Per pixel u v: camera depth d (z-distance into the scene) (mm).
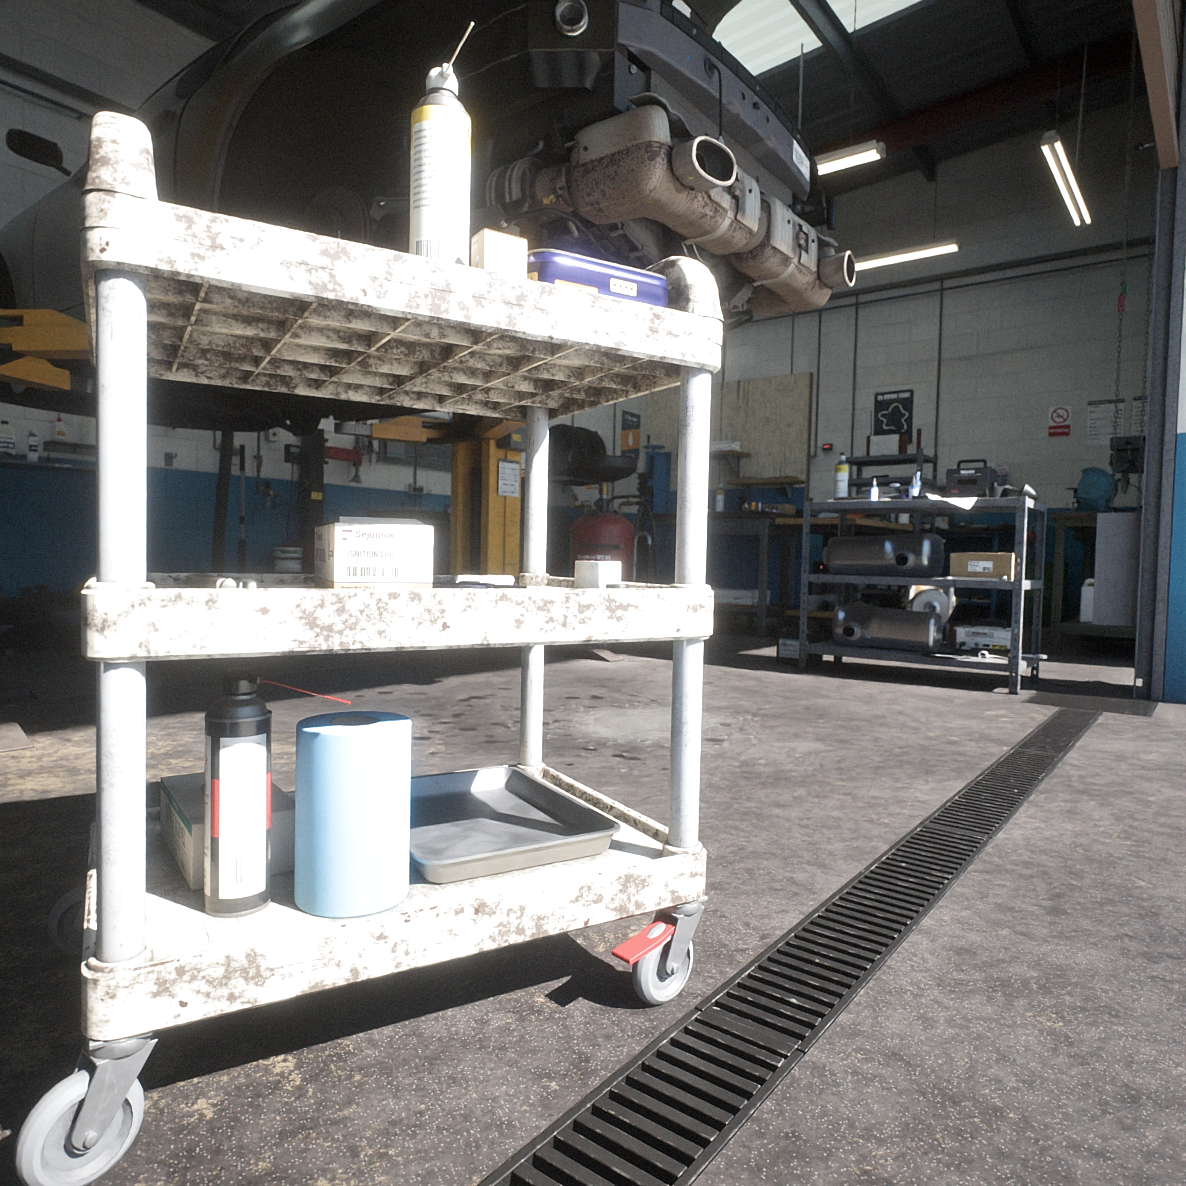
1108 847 1646
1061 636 6579
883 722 2877
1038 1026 1001
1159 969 1150
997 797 1987
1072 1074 908
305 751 864
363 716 938
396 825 888
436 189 891
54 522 5484
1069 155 7915
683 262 1019
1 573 5258
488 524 4736
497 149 2214
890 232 8950
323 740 853
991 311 8352
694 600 1005
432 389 1236
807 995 1065
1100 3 6308
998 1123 825
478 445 5075
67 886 1343
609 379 1159
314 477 6816
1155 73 2779
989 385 8375
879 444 6928
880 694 3485
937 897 1380
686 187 1992
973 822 1796
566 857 1030
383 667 3947
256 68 2299
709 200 2084
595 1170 765
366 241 2250
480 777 1323
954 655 3862
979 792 2022
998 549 7783
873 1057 930
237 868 855
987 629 3909
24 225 3415
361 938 815
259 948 767
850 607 4189
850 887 1419
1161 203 3503
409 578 1028
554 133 2057
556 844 1015
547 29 1971
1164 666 3517
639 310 946
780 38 6578
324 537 1079
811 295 2676
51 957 1112
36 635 4327
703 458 1016
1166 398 3459
